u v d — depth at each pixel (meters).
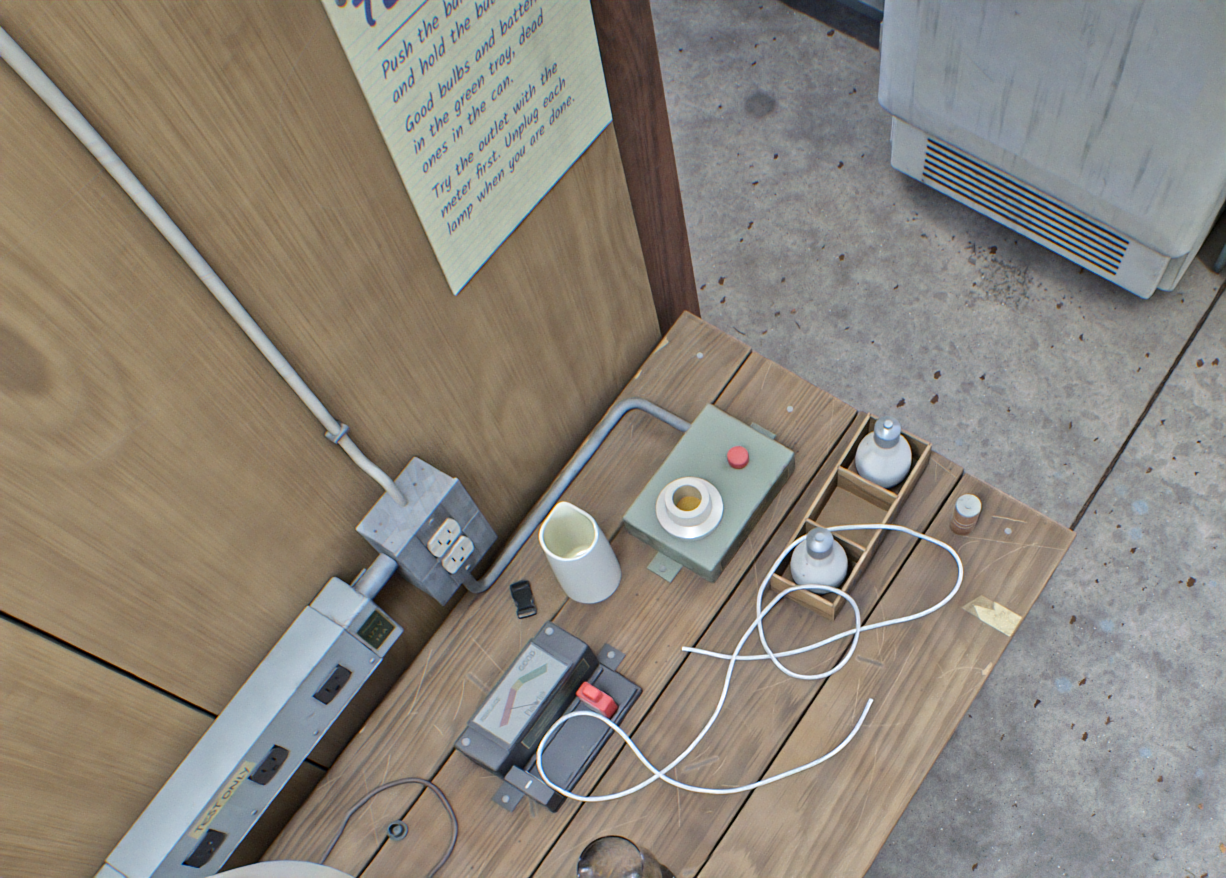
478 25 0.743
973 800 2.007
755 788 1.136
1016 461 2.188
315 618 0.937
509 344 0.997
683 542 1.146
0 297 0.563
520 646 1.156
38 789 0.774
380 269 0.797
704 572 1.154
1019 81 1.873
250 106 0.627
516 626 1.162
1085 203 2.037
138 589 0.757
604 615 1.166
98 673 0.765
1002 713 2.051
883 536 1.186
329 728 1.085
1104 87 1.788
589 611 1.167
